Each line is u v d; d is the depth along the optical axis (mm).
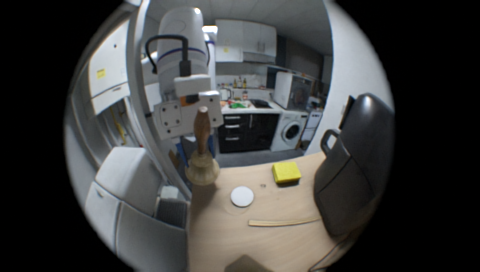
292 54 1470
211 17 836
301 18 470
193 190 230
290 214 164
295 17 508
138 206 118
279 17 649
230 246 118
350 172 87
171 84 127
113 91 285
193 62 129
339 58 204
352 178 77
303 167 279
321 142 266
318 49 1181
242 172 283
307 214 150
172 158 1481
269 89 1909
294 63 1583
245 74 1714
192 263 71
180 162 1673
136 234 66
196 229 146
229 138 1647
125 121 580
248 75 1728
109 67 193
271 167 293
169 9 399
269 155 1840
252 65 1622
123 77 340
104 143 332
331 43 626
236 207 197
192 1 382
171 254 116
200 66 143
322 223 109
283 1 291
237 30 1023
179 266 94
